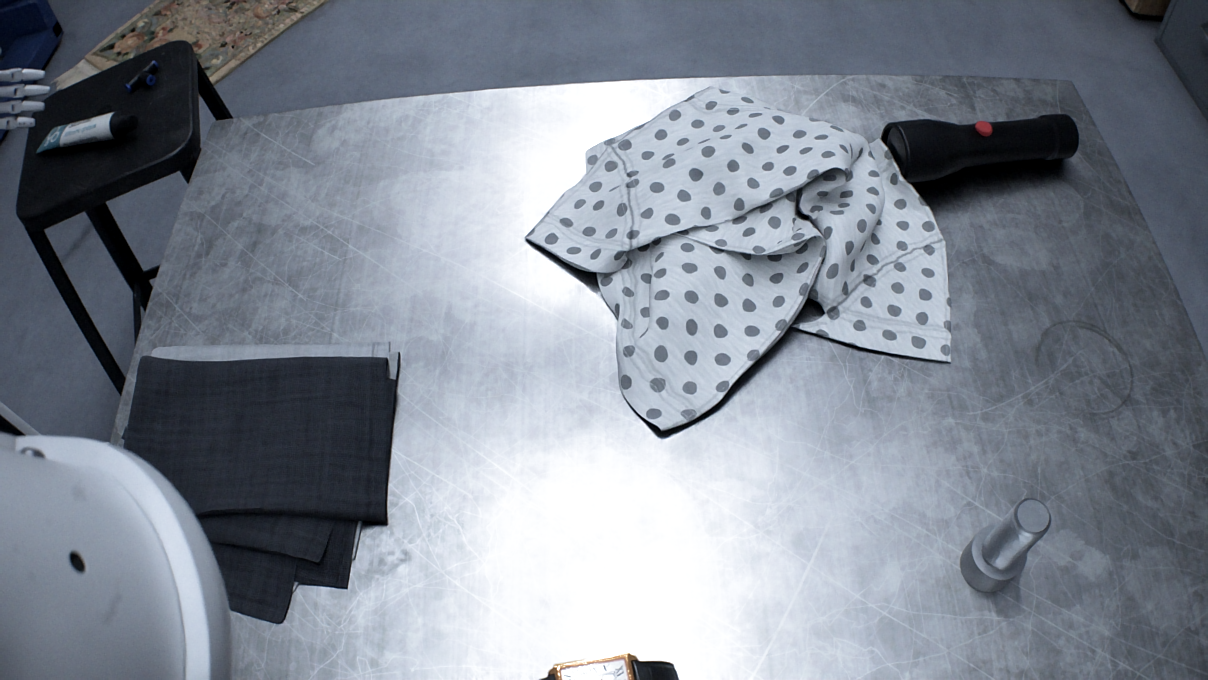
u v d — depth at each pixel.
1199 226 1.634
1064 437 0.447
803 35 2.013
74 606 0.119
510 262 0.535
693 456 0.456
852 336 0.490
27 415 1.505
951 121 0.593
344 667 0.398
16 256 1.762
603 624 0.407
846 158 0.503
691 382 0.475
